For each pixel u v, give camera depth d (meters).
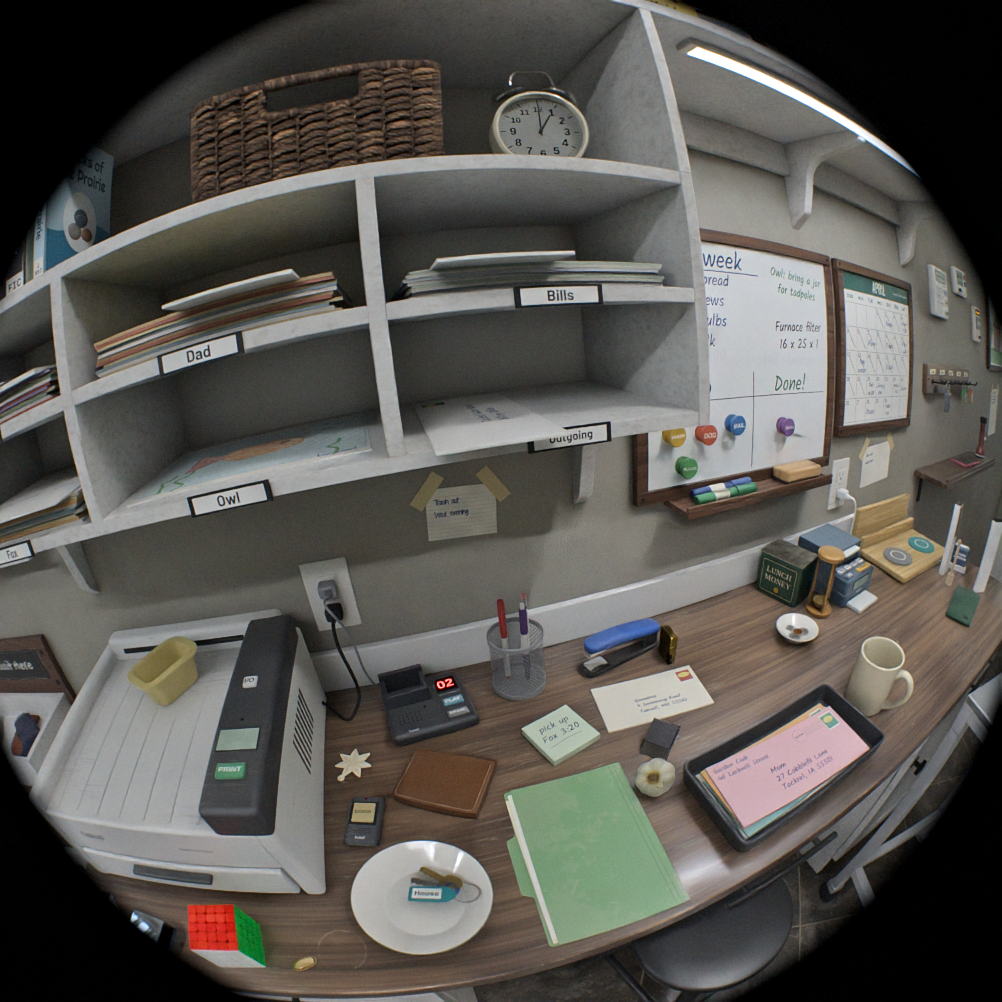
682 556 0.830
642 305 0.478
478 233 0.559
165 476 0.426
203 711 0.484
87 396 0.287
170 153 0.404
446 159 0.301
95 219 0.331
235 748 0.388
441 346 0.603
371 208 0.303
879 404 0.843
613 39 0.321
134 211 0.422
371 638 0.735
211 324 0.319
